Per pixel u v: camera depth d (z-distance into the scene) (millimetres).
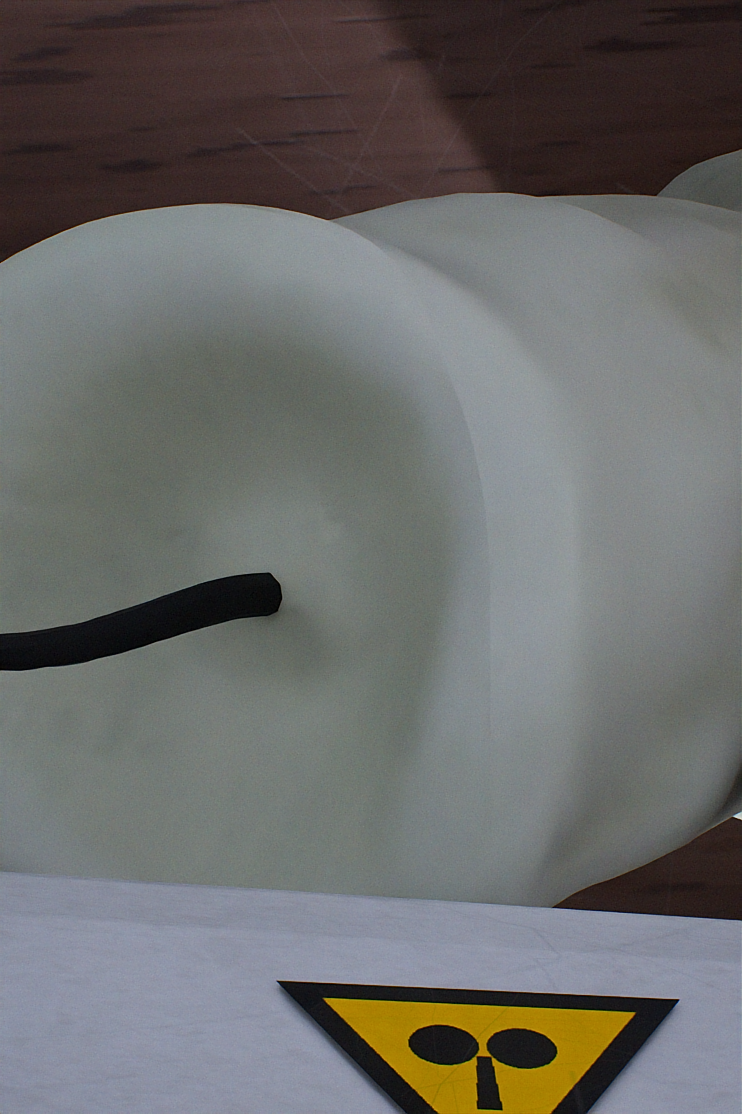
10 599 164
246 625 162
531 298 158
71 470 162
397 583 157
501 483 149
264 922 126
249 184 297
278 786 161
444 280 152
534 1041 118
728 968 125
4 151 298
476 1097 114
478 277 157
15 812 163
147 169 297
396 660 157
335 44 294
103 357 158
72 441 161
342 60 294
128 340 157
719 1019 121
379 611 159
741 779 177
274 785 161
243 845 160
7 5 294
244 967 122
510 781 149
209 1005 119
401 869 152
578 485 150
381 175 297
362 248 151
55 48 295
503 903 150
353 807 156
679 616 159
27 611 164
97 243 156
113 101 296
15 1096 113
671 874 311
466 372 150
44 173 298
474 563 150
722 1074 117
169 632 152
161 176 298
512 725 148
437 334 150
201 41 294
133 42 295
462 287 153
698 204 208
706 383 166
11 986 119
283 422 159
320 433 158
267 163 297
